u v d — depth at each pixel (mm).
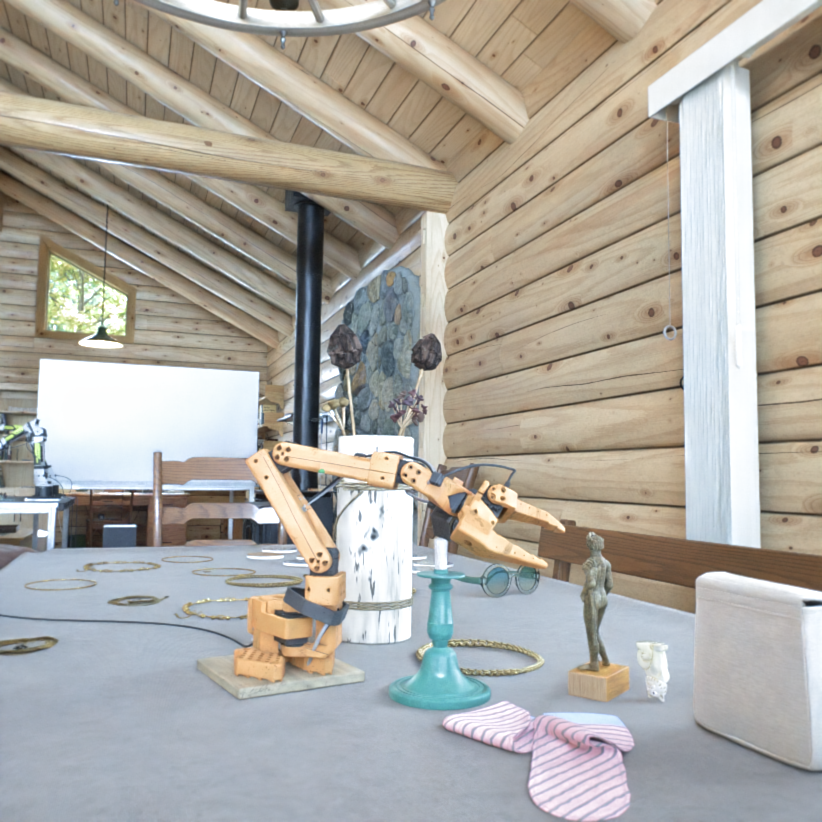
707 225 1993
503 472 3316
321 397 6663
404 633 1004
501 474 3332
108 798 507
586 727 652
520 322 3247
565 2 2791
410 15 1920
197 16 1936
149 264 8424
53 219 8181
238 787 528
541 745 607
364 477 777
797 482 1846
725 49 1912
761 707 599
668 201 2156
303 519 774
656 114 2201
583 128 2818
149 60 4419
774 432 1932
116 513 8851
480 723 639
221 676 777
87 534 8278
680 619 1166
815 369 1830
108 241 8297
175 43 4243
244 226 6287
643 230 2485
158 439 6026
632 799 517
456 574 762
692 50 2264
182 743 613
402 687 752
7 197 8698
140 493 8552
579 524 2734
